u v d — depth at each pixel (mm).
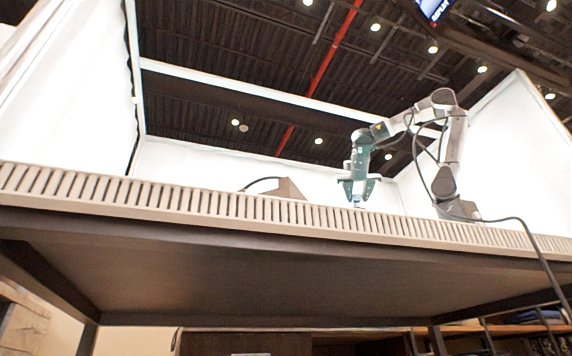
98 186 355
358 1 3549
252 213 406
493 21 4438
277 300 926
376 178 994
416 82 5348
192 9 4117
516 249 550
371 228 465
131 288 740
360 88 5125
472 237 528
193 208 381
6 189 319
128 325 991
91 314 871
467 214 646
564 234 984
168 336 1635
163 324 1026
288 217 425
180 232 399
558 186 1032
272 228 420
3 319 1099
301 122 4724
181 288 757
